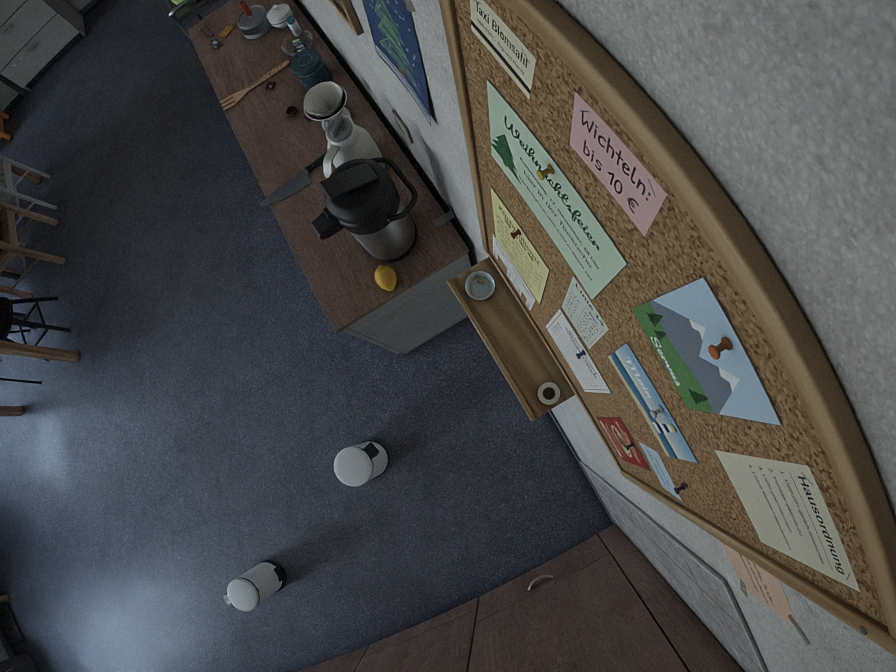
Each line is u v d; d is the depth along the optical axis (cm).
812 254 16.2
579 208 37.2
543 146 36.4
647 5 16.3
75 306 256.8
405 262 130.8
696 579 74.3
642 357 43.8
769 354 21.9
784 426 23.5
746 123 15.8
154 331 242.9
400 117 110.0
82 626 234.8
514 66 31.2
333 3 80.9
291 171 140.1
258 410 227.3
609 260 37.7
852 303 15.1
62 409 250.9
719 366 28.3
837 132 11.6
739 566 47.5
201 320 238.1
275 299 231.9
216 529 224.9
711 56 15.1
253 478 224.2
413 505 210.6
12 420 259.7
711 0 13.0
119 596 231.5
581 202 36.0
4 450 259.3
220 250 240.8
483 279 111.3
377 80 105.5
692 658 79.8
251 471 224.8
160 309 243.7
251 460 225.3
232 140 248.3
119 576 232.6
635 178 25.9
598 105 24.4
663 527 86.2
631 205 28.5
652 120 20.7
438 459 211.1
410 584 206.8
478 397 211.2
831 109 11.3
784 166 15.1
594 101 24.6
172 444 233.9
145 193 255.6
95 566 236.3
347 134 110.8
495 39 30.8
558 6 22.2
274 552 218.7
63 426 249.5
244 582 191.1
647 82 20.3
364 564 211.2
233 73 149.8
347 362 222.4
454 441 210.8
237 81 148.9
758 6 11.3
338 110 132.1
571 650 111.6
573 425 149.2
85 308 254.8
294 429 223.3
